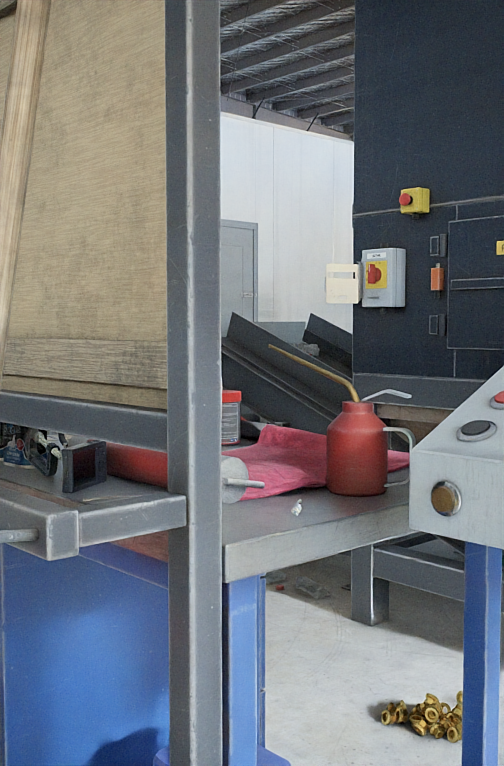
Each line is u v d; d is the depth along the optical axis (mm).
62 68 1048
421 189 2668
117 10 955
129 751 1427
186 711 821
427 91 2691
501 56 2493
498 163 2516
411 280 2769
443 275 2671
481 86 2547
